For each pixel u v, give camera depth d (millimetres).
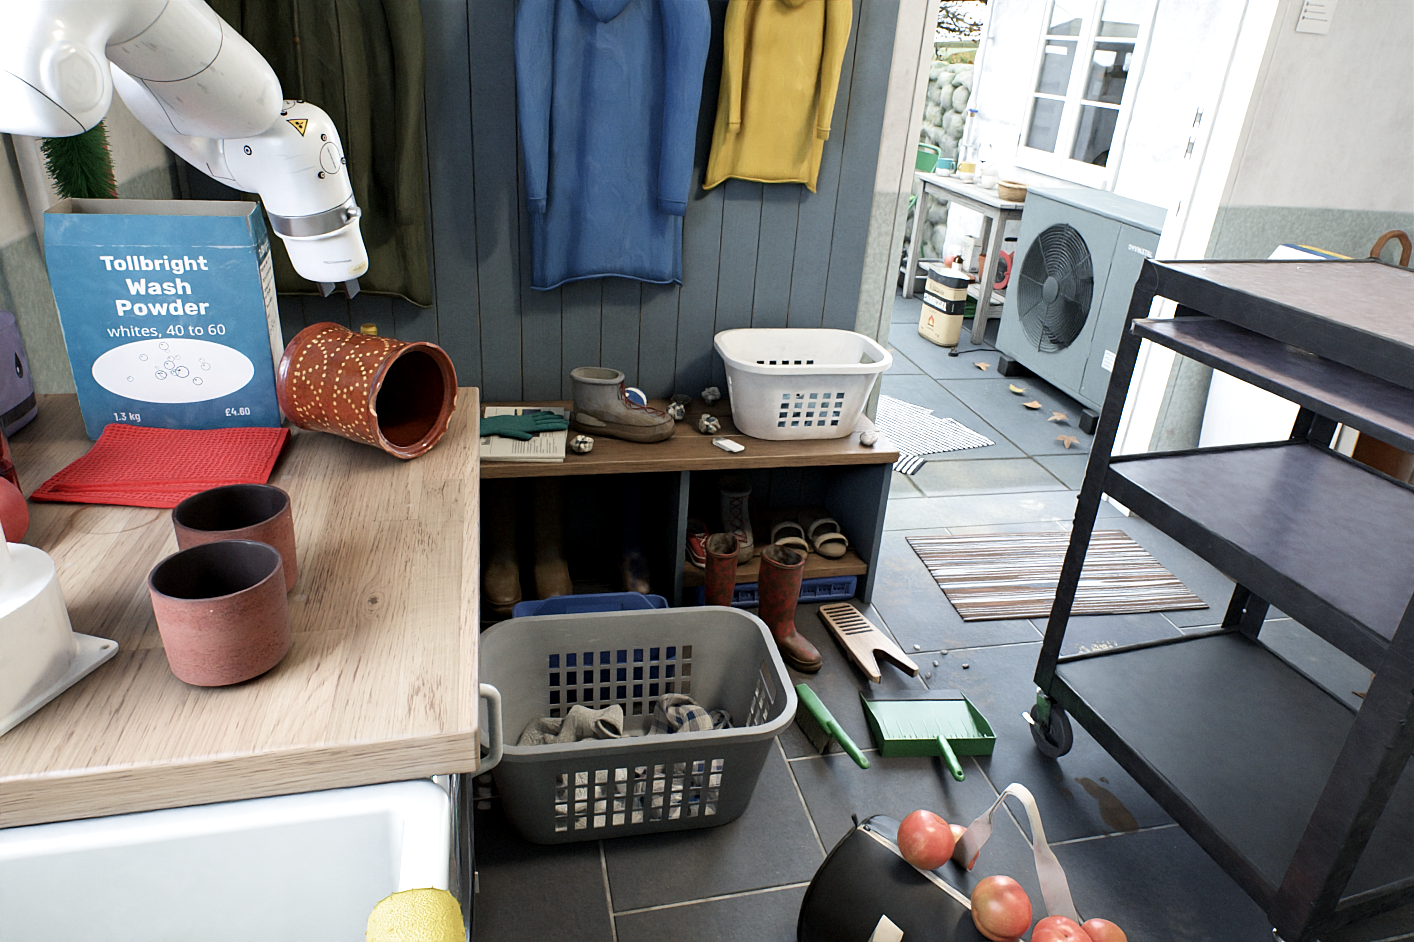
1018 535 2880
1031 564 2722
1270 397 2629
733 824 1742
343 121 1882
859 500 2466
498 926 1507
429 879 565
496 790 1770
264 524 698
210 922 618
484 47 1992
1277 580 1404
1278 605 1406
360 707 637
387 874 640
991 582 2610
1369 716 1281
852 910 1363
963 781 1896
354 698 645
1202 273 1550
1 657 580
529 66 1893
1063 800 1871
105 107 608
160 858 588
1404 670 1231
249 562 679
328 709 633
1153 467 1759
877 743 1971
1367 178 2739
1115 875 1709
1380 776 1286
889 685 2161
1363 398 1289
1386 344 1223
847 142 2283
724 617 1911
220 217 921
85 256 897
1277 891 1448
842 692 2123
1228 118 2603
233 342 972
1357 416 1224
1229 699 1902
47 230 879
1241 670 1998
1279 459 1848
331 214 836
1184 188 2775
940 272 4758
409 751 621
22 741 584
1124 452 3081
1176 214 2810
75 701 620
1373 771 1285
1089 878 1698
